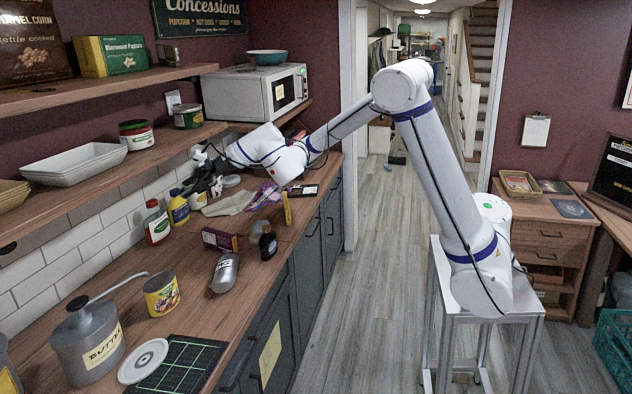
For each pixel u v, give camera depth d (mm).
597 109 1661
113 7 974
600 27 1543
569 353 1482
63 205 673
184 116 1123
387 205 2655
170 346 747
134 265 992
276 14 1708
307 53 1753
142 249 1061
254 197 1380
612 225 1396
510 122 1736
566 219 1432
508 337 1551
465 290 708
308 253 1377
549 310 1636
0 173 728
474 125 3161
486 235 706
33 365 702
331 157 1820
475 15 5283
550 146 1750
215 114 1355
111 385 667
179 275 957
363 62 3255
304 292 1351
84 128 907
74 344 629
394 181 3063
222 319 820
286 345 1177
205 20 1382
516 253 1531
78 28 878
